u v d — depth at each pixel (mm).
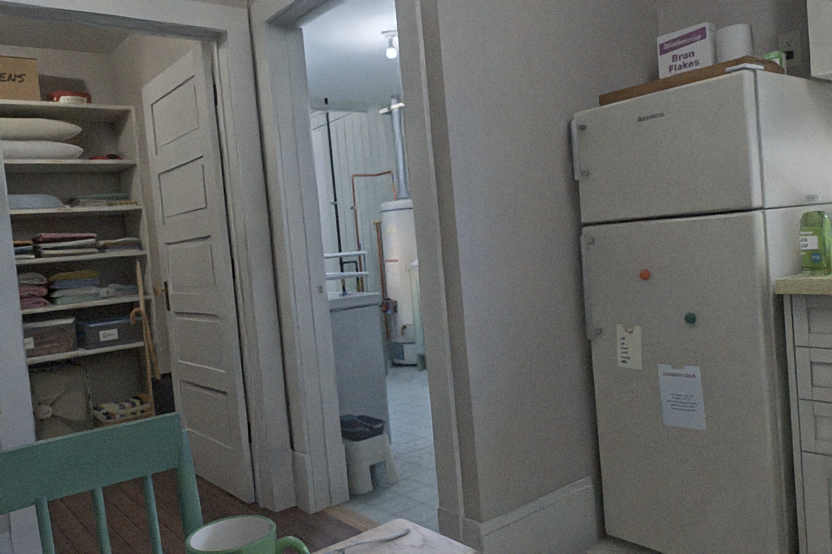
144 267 4306
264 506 2985
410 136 2103
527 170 2202
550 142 2274
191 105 3093
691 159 1962
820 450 1816
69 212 4020
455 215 2007
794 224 1983
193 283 3293
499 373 2107
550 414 2249
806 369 1823
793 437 1867
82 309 4368
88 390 4225
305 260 2861
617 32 2516
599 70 2445
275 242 2876
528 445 2181
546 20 2273
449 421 2091
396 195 6495
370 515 2789
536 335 2214
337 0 2586
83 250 4075
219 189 2966
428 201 2066
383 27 4187
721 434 1973
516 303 2159
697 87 1927
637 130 2089
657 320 2099
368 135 6309
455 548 762
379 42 4489
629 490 2242
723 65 1934
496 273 2107
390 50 4278
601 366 2281
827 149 2137
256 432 2968
